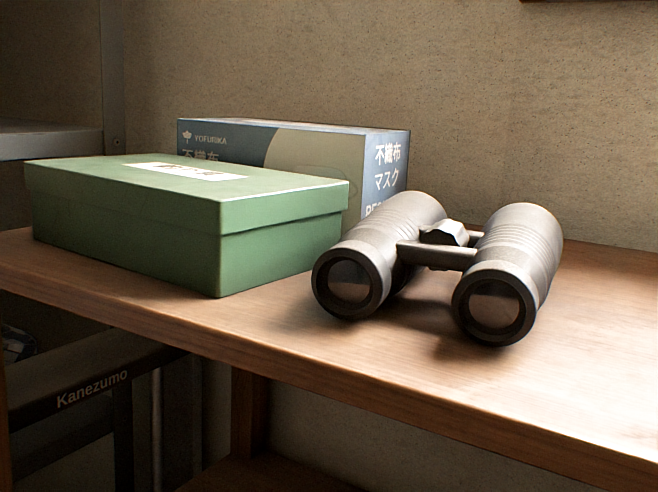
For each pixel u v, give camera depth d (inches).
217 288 16.30
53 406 28.49
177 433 38.21
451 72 27.86
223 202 15.66
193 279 16.76
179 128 24.95
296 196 17.88
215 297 16.39
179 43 35.56
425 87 28.59
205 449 40.28
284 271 18.27
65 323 45.58
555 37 25.43
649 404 11.85
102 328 43.51
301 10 31.18
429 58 28.26
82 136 32.84
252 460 35.12
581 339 14.89
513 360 13.51
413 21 28.34
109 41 33.15
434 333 14.79
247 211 16.40
